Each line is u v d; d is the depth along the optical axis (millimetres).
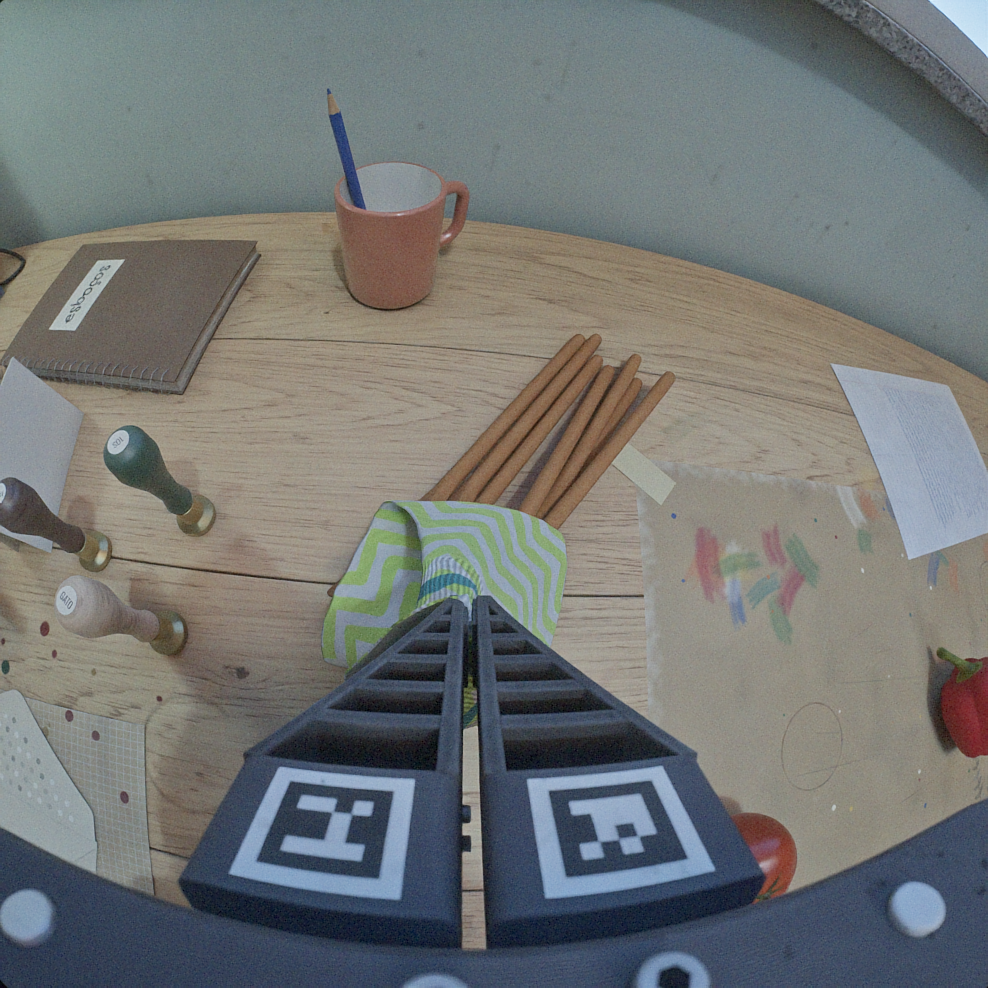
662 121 294
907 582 305
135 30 175
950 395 442
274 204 365
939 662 279
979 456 407
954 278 368
